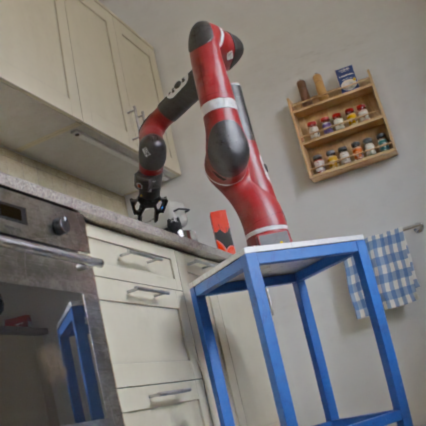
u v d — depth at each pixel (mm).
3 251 1275
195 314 2080
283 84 3093
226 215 2820
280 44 3135
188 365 2003
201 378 2073
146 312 1877
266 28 3179
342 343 2783
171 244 2132
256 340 2701
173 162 3159
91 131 2514
